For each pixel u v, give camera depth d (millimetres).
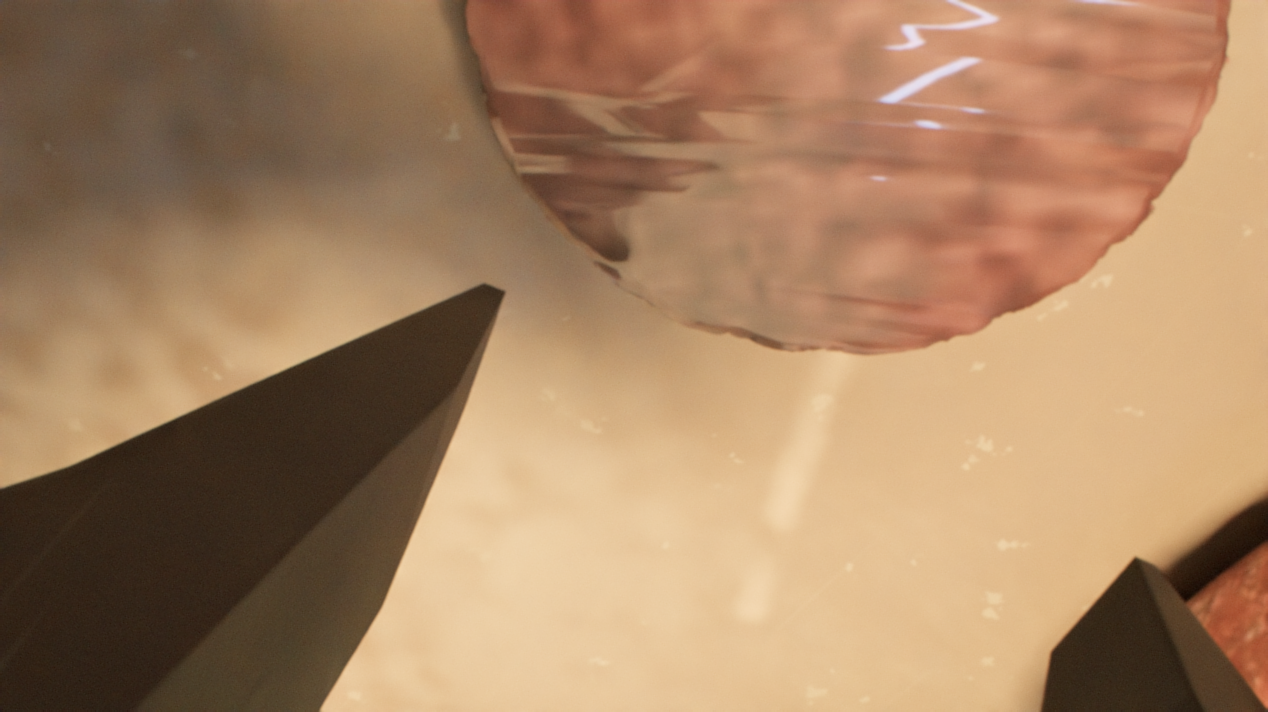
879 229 164
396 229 208
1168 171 149
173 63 192
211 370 240
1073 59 142
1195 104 142
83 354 243
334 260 215
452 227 205
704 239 171
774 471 231
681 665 279
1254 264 178
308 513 56
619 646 278
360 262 214
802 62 150
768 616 261
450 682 301
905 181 158
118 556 50
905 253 166
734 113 157
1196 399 199
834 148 157
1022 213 158
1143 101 143
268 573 52
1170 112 143
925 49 146
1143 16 136
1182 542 222
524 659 288
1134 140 147
